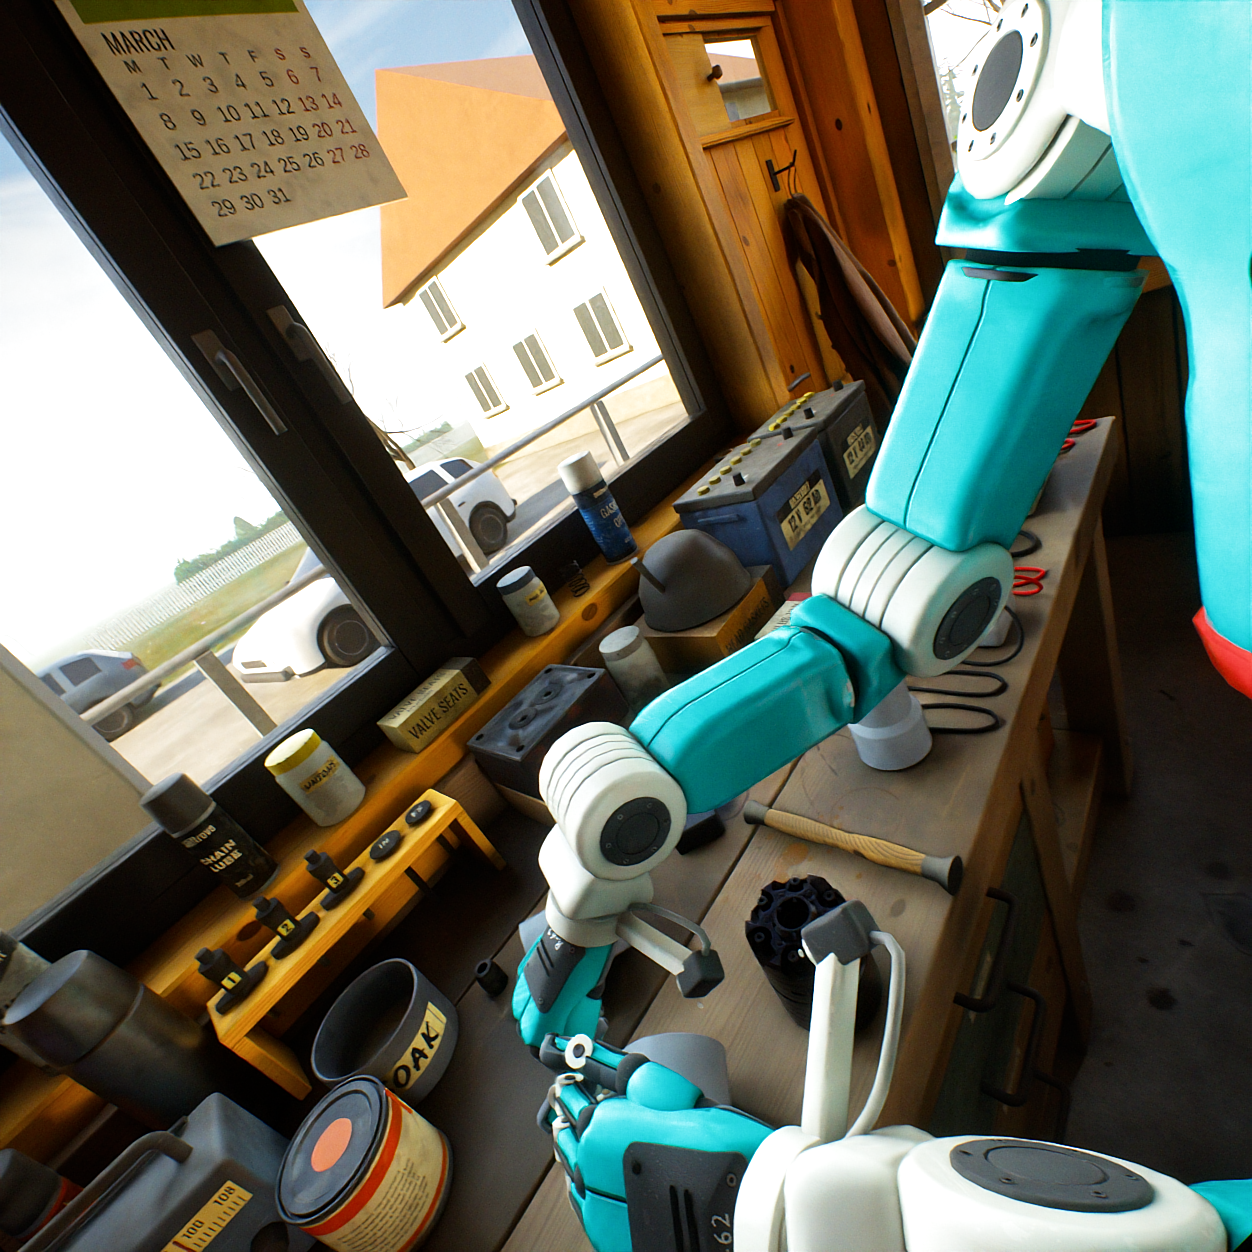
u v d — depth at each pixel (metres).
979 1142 0.134
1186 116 0.149
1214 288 0.175
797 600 0.897
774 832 0.620
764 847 0.610
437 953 0.688
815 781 0.652
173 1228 0.415
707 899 0.588
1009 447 0.263
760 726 0.295
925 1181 0.119
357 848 0.754
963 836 0.523
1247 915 1.066
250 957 0.673
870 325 1.622
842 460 1.158
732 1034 0.472
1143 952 1.091
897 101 1.751
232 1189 0.437
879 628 0.318
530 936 0.544
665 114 1.165
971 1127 0.621
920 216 1.882
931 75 1.655
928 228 1.888
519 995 0.318
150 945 0.712
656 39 1.128
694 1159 0.169
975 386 0.265
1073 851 1.101
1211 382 0.192
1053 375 0.252
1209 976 1.022
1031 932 0.781
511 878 0.739
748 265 1.581
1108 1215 0.104
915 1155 0.131
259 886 0.700
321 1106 0.472
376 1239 0.425
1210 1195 0.118
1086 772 1.215
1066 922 0.904
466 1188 0.464
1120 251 0.232
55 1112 0.562
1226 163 0.147
